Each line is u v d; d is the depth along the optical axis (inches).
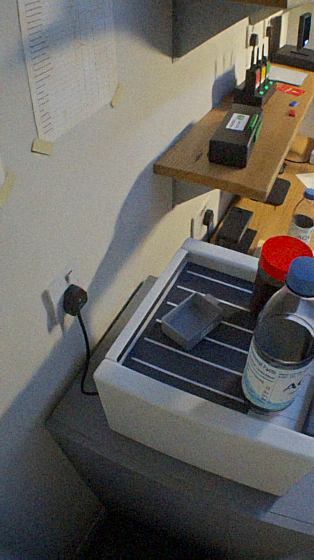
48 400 30.13
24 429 27.70
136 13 23.52
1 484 26.13
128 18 22.98
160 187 37.94
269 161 35.16
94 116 24.24
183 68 33.54
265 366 19.12
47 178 22.22
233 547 36.84
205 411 21.69
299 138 84.99
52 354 28.87
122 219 32.86
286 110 44.68
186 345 25.46
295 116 43.45
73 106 21.82
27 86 17.79
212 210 53.33
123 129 28.13
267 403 20.96
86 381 32.41
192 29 28.80
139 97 28.50
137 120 29.52
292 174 73.25
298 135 86.14
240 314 28.09
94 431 29.24
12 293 22.50
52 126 20.81
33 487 31.28
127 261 36.39
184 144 37.21
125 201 32.31
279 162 35.12
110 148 27.45
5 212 19.85
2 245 20.45
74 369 32.94
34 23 16.05
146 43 26.32
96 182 27.33
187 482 26.44
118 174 29.79
